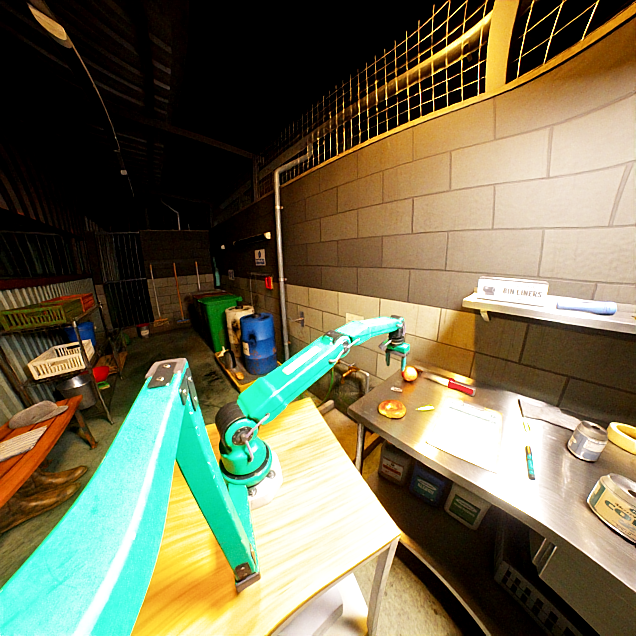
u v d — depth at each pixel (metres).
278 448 0.618
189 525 0.376
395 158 1.081
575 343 0.651
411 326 1.210
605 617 0.329
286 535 0.376
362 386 1.610
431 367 1.118
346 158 1.331
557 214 0.633
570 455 0.498
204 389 2.241
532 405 0.726
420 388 0.936
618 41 0.481
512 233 0.765
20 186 1.630
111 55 1.115
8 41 1.132
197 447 0.183
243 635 0.246
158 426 0.105
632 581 0.302
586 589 0.336
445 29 1.312
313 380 0.533
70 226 2.492
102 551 0.051
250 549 0.263
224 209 6.543
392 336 0.838
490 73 0.678
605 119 0.503
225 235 3.556
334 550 0.348
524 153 0.664
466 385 0.869
